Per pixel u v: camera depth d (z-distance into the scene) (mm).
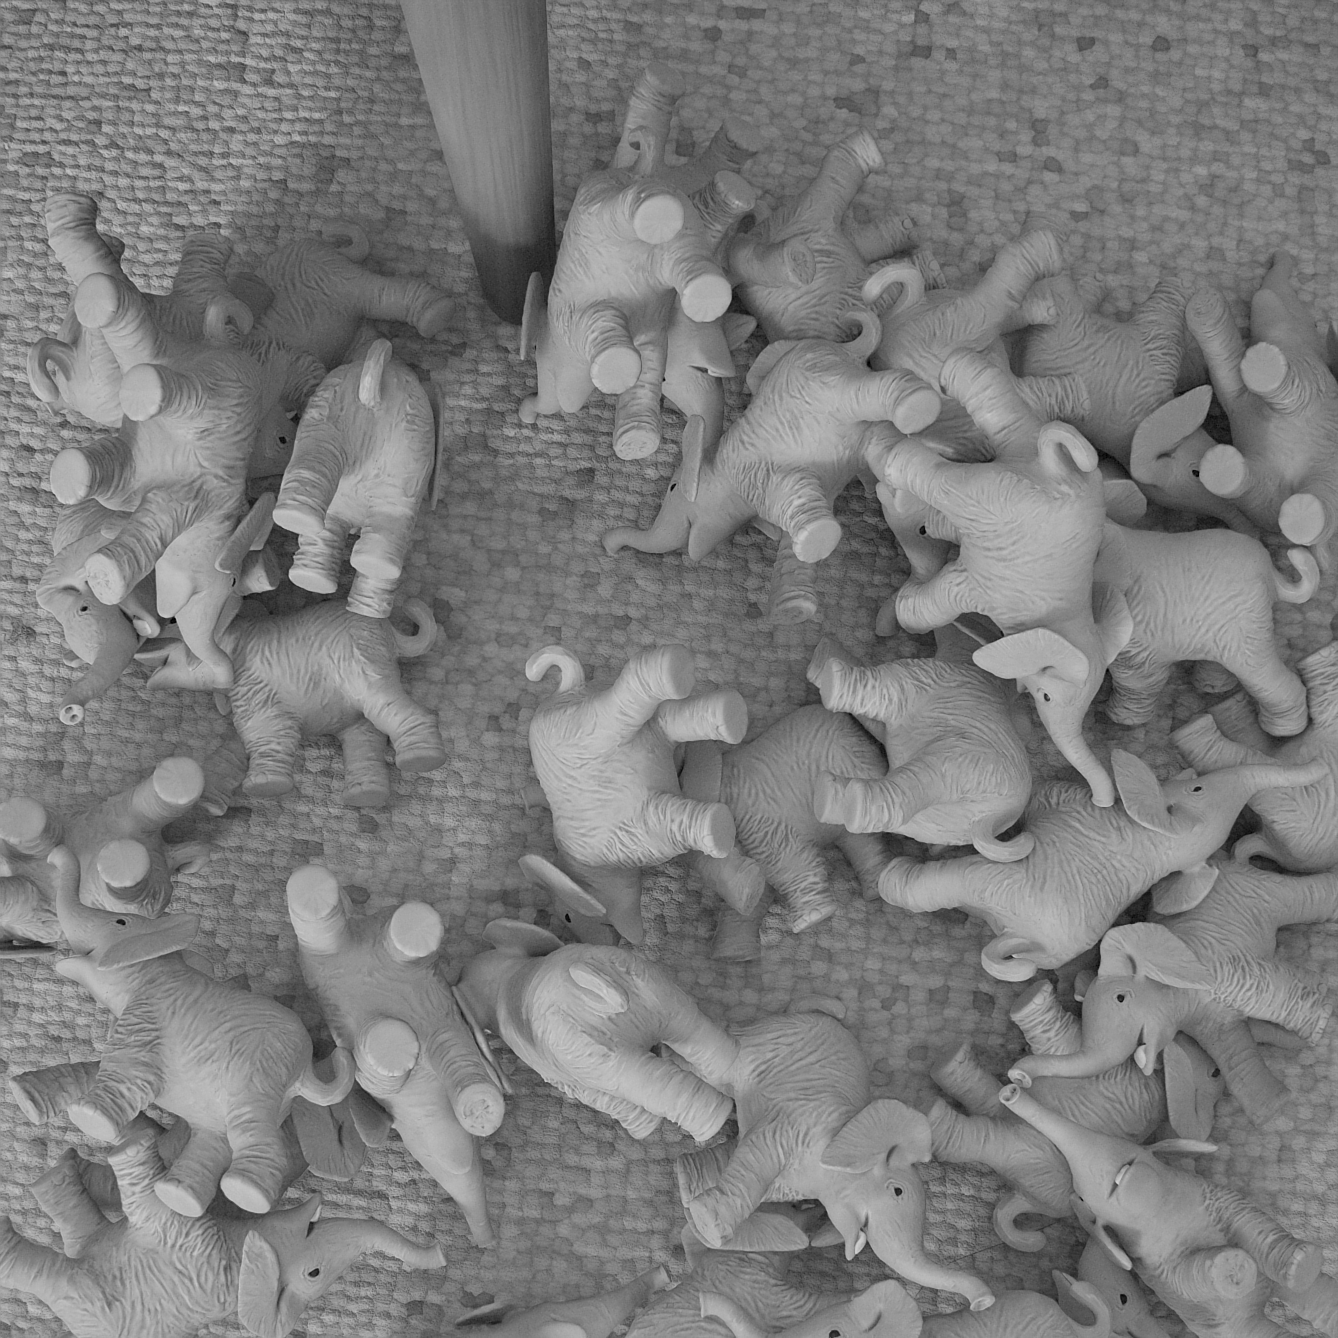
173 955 575
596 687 592
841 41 686
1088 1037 584
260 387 571
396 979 574
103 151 679
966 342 600
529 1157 631
